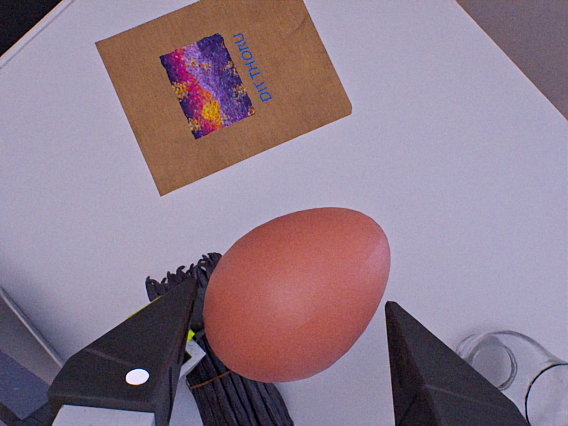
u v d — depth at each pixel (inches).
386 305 6.44
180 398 14.27
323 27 15.44
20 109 14.89
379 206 14.97
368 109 15.24
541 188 15.19
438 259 14.89
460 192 15.10
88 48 15.13
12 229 14.55
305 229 5.69
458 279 14.85
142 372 4.35
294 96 15.15
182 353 5.52
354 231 5.71
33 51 15.06
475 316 14.77
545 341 14.77
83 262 14.53
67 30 15.16
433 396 4.66
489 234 15.01
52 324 14.34
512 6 21.75
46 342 14.16
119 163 14.84
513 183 15.18
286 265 5.40
